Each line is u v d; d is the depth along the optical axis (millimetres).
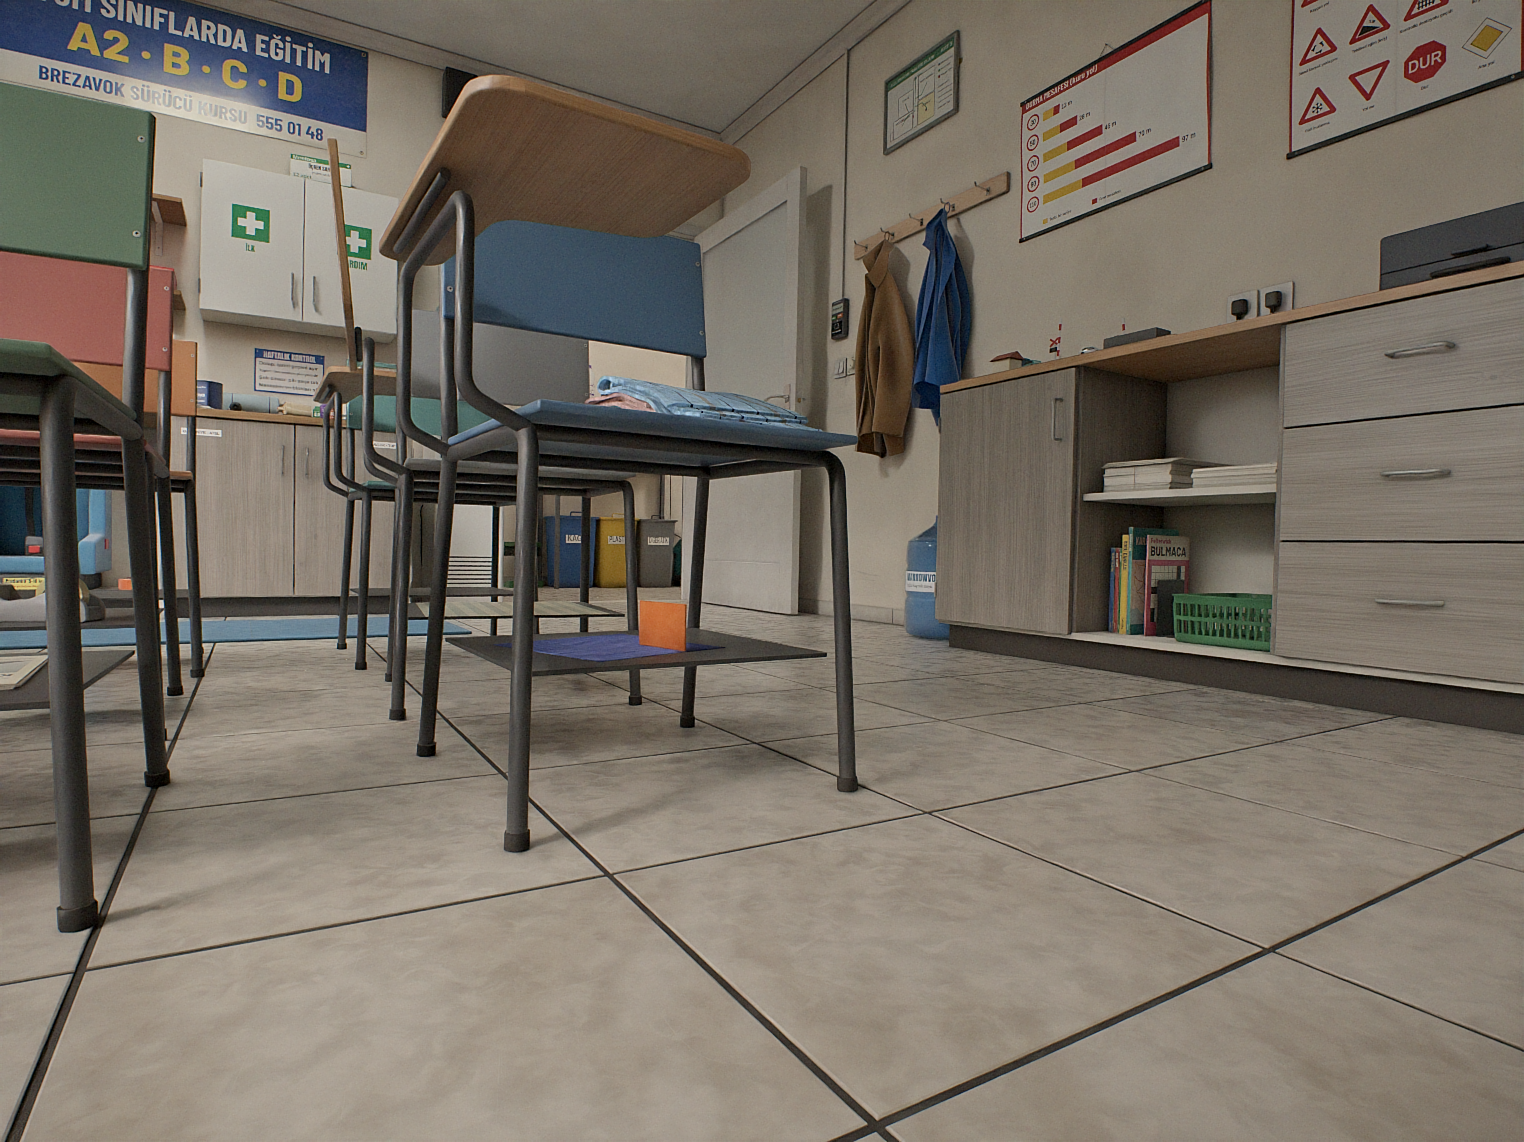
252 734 1311
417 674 1950
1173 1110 460
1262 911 727
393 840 862
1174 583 2258
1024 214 2937
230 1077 470
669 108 4488
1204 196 2375
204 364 3571
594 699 1686
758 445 1048
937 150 3320
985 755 1283
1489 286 1483
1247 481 1940
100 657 902
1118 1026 545
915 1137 437
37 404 831
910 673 2137
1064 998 580
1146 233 2535
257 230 3474
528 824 923
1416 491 1584
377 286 3725
